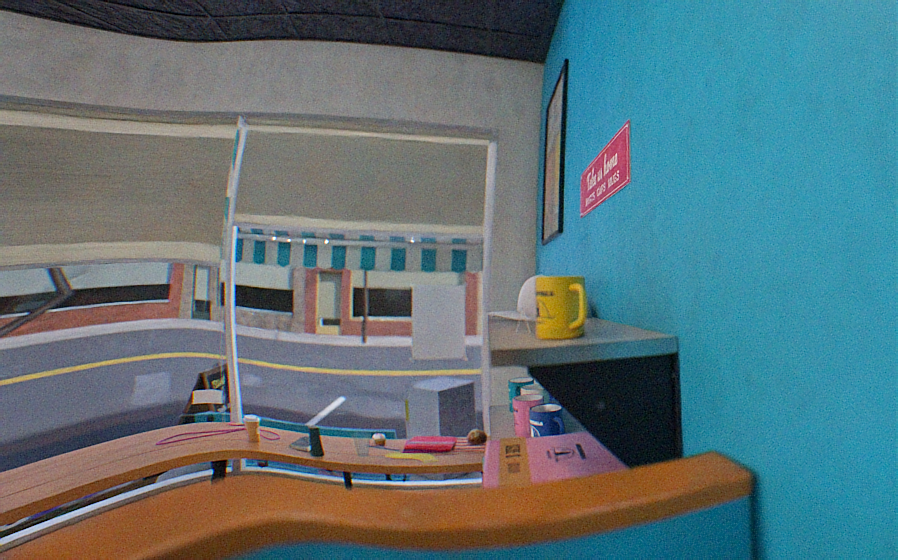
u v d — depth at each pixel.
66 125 1.437
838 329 0.354
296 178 2.016
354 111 2.171
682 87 0.681
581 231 1.316
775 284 0.438
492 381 2.214
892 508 0.278
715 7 0.593
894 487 0.280
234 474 1.460
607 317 1.004
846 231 0.355
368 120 2.237
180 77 1.610
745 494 0.420
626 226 0.903
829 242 0.372
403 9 2.028
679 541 0.383
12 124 1.393
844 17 0.366
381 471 1.516
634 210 0.861
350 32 2.130
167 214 1.534
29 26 1.428
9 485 1.100
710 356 0.550
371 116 2.212
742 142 0.512
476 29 2.293
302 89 2.042
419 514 0.305
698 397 0.573
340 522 0.250
